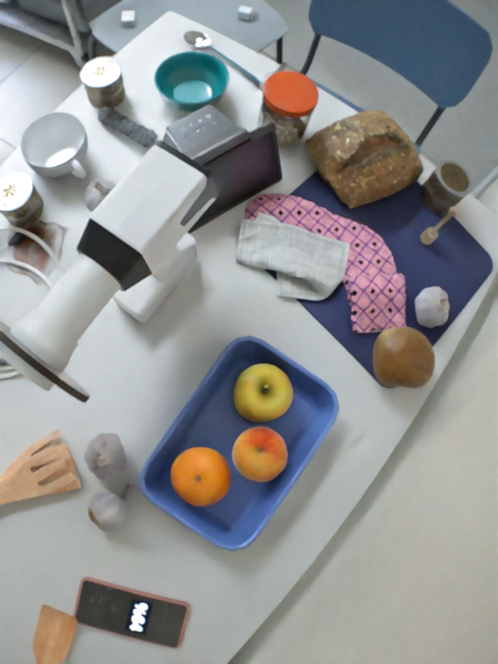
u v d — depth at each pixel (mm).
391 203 741
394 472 707
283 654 578
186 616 640
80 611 640
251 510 667
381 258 718
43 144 746
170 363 706
